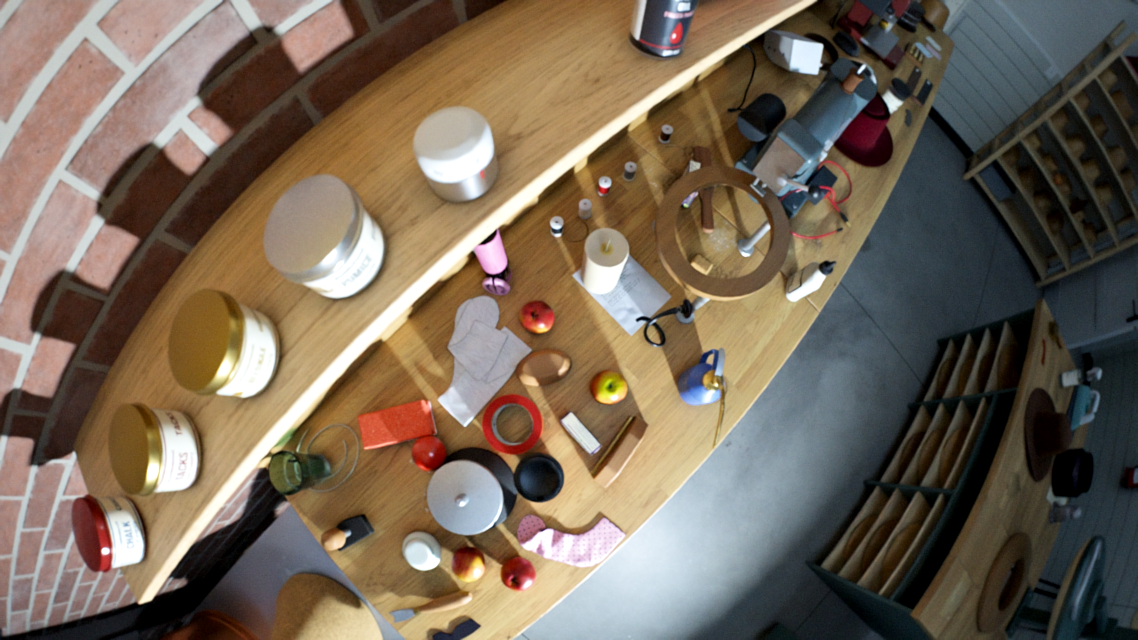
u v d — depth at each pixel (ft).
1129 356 3.694
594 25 1.283
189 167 0.858
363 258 0.927
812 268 2.501
